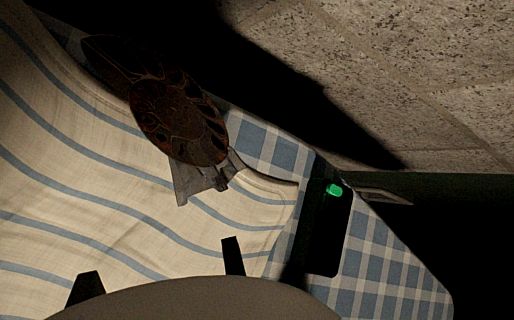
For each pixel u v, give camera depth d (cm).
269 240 34.5
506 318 252.2
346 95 52.2
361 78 46.0
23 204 22.8
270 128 35.2
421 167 79.8
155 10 42.5
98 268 25.3
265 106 65.9
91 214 25.2
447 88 43.3
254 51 46.0
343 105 56.1
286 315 5.2
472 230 158.2
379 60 41.1
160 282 5.8
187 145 23.9
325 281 39.2
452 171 76.7
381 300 45.2
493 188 94.4
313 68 46.5
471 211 133.7
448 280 201.8
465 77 39.7
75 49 25.0
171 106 25.3
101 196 25.7
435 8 30.4
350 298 41.6
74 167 24.7
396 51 38.3
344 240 41.3
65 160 24.3
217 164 25.3
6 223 22.2
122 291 5.6
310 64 45.7
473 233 167.4
